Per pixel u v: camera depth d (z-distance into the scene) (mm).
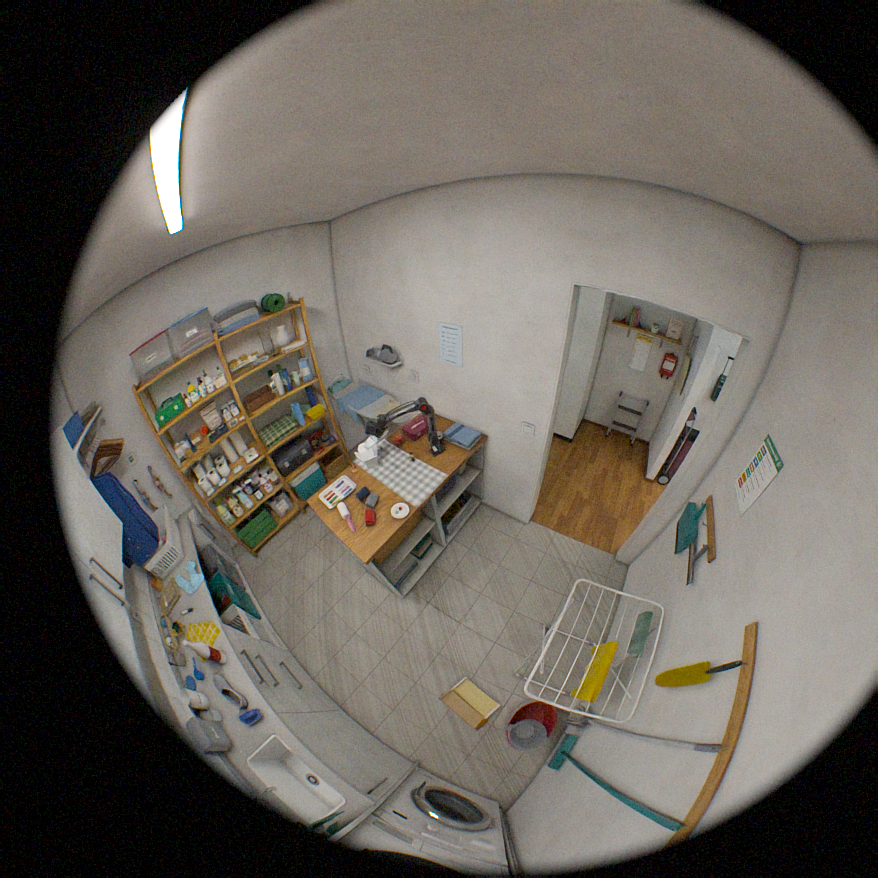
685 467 1318
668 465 2781
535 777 522
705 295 859
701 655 500
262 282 1334
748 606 446
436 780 435
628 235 898
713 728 187
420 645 1357
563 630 1532
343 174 666
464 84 236
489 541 2171
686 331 2462
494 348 1556
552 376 1465
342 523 1231
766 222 506
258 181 385
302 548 1776
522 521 2360
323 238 1653
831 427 358
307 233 1488
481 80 224
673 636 749
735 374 943
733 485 905
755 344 819
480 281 1363
